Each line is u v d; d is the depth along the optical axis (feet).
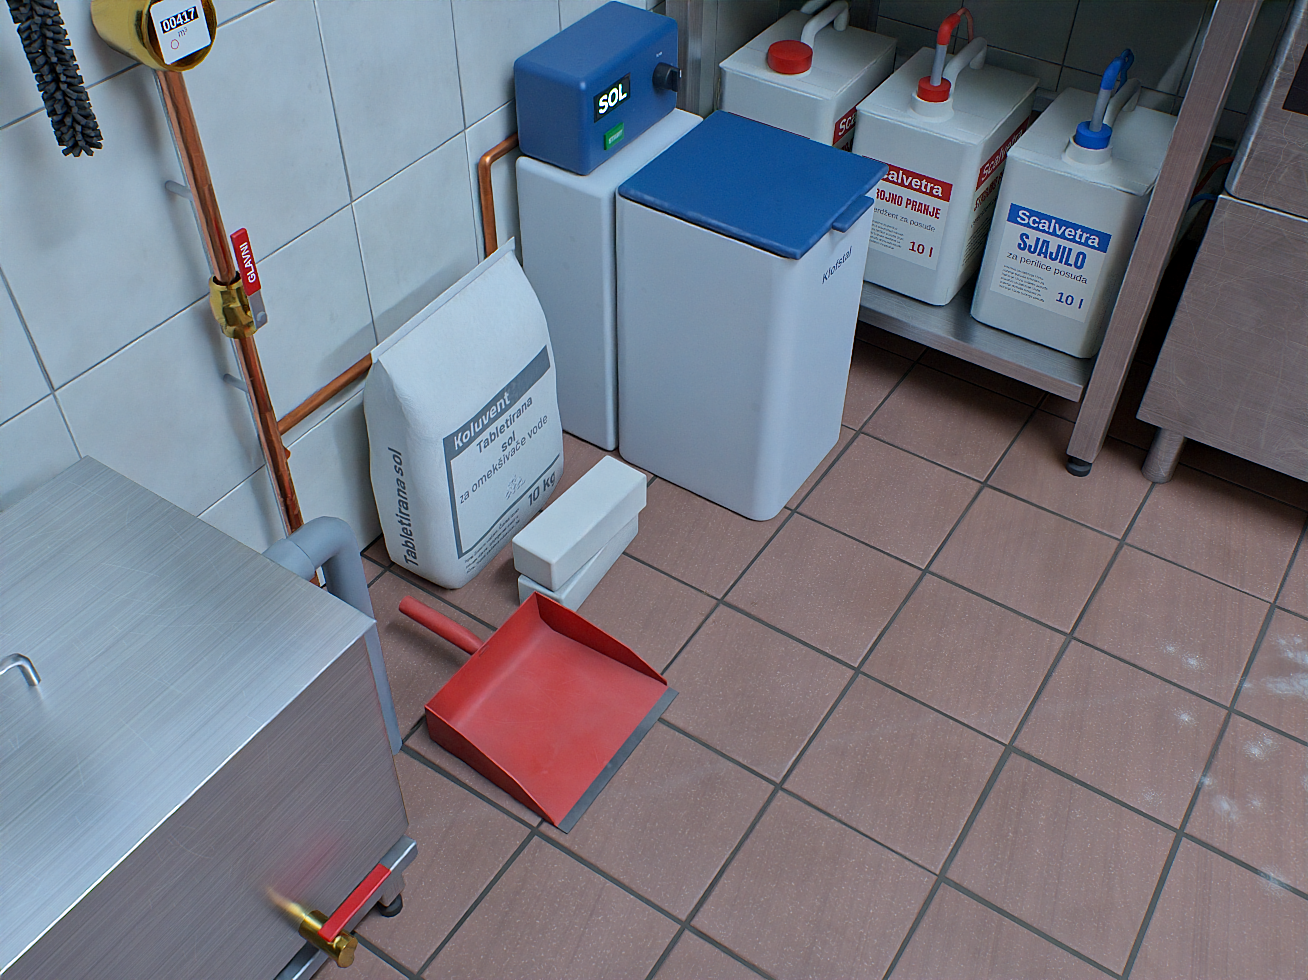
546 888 4.595
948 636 5.444
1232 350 5.401
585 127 5.113
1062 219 5.587
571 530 5.320
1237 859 4.721
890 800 4.867
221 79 4.043
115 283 4.008
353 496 5.525
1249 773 4.979
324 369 5.022
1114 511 5.993
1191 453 6.292
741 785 4.906
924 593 5.617
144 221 4.008
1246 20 4.545
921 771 4.962
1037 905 4.571
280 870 3.610
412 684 5.230
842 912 4.538
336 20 4.355
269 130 4.293
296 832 3.600
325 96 4.449
